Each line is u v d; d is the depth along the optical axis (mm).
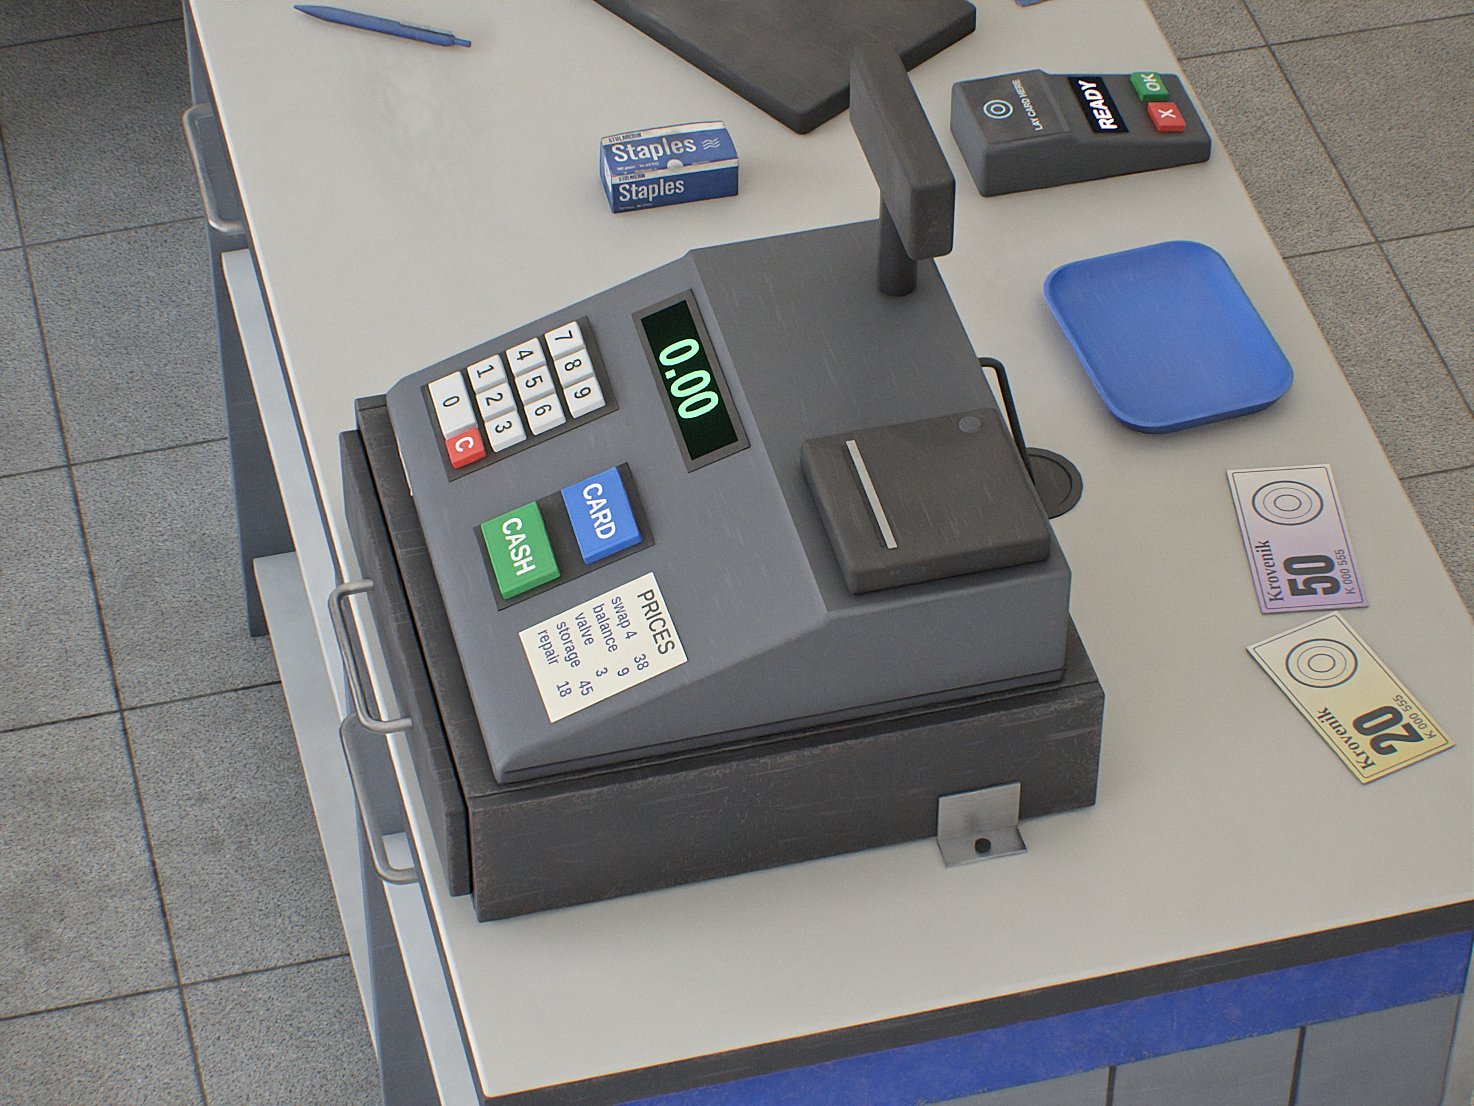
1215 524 2798
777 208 3023
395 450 2699
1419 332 4322
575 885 2547
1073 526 2796
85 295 4359
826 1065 2556
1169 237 3001
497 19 3176
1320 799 2626
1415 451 4198
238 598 4052
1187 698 2687
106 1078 3643
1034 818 2615
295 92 3115
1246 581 2760
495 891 2533
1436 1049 2703
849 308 2659
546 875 2535
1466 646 2719
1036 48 3153
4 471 4175
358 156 3063
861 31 3131
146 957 3738
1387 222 4444
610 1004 2511
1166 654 2714
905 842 2601
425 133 3082
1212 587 2756
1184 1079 2656
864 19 3141
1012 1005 2529
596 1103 2494
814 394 2603
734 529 2539
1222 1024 2627
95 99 4585
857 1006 2511
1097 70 3135
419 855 2598
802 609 2483
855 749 2528
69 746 3916
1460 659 2711
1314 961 2574
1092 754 2584
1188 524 2798
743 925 2555
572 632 2526
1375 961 2623
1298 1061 2673
